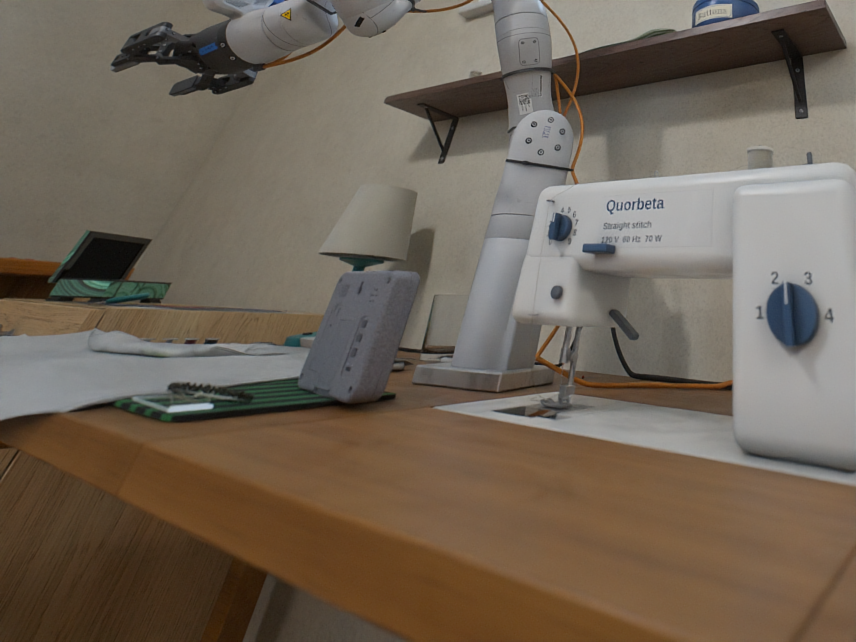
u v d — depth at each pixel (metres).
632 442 0.351
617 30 1.244
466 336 0.585
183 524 0.244
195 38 0.646
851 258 0.362
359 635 0.769
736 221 0.416
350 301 0.478
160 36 0.621
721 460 0.320
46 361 0.427
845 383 0.324
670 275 0.488
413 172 1.320
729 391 0.637
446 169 1.264
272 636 0.831
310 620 0.816
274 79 2.091
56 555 0.723
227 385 0.454
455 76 1.471
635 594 0.159
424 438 0.332
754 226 0.406
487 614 0.165
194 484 0.255
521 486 0.251
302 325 1.042
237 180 1.760
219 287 1.455
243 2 0.662
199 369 0.497
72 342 0.689
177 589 0.815
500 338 0.582
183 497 0.254
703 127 0.972
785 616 0.151
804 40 0.899
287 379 0.509
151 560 0.798
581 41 1.286
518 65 0.803
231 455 0.275
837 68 0.906
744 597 0.160
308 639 0.801
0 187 1.550
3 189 1.554
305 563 0.204
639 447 0.339
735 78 0.999
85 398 0.373
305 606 0.832
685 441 0.362
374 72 1.716
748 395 0.345
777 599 0.160
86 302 0.992
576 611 0.154
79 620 0.727
